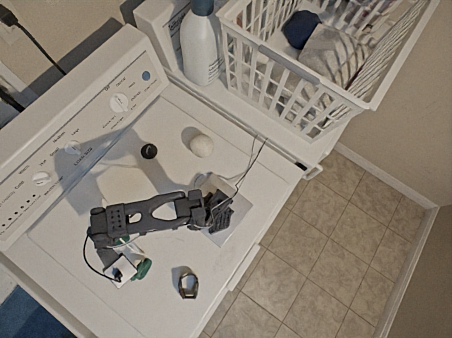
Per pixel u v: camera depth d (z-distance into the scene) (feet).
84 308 1.987
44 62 2.361
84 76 2.036
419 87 3.696
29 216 2.093
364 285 5.046
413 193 5.529
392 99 4.103
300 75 1.763
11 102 2.141
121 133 2.484
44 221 2.112
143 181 2.281
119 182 2.262
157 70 2.478
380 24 2.830
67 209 2.156
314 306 4.860
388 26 3.207
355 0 2.803
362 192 5.678
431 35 3.119
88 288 1.982
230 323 4.669
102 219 1.272
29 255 2.080
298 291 4.926
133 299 1.974
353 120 4.959
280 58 1.765
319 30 2.777
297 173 2.480
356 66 2.600
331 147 2.862
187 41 2.179
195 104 2.646
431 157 4.536
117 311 1.941
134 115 2.506
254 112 2.664
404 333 4.260
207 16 2.041
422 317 4.152
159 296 1.994
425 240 5.148
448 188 4.866
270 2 2.384
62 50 2.440
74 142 2.088
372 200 5.634
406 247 5.349
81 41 2.553
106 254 1.403
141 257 2.076
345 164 5.871
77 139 2.126
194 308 1.984
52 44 2.325
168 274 2.050
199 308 1.987
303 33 2.828
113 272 1.352
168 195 1.382
